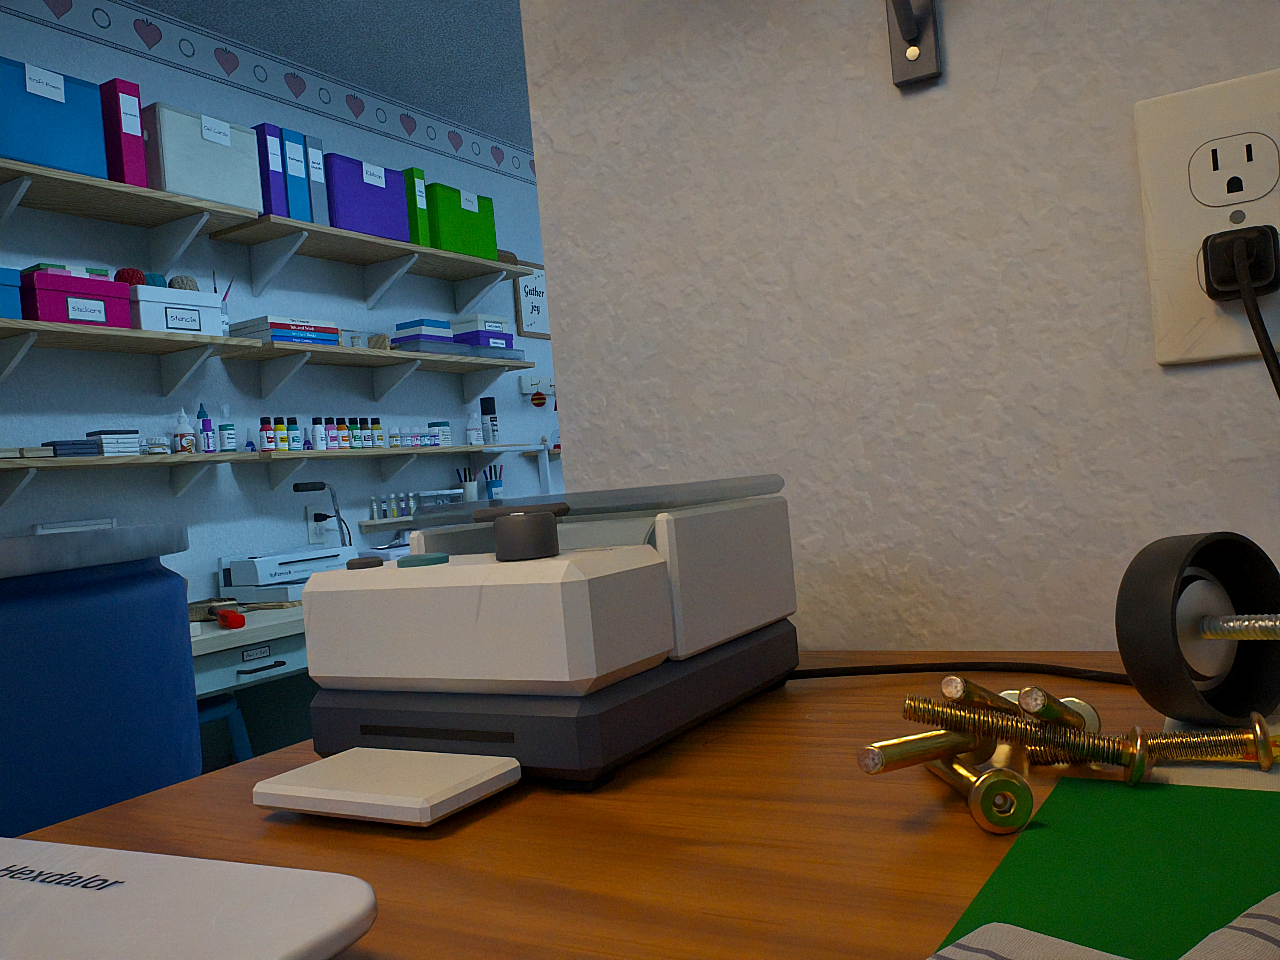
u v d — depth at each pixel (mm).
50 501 2507
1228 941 152
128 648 636
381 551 3177
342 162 3074
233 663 2197
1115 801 276
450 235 3463
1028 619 496
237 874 231
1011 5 487
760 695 449
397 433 3529
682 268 578
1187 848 241
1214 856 235
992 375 499
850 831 274
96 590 623
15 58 2518
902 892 233
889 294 522
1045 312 486
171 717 683
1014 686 422
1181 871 229
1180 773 295
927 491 517
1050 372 486
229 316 2987
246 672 2188
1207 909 210
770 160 550
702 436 577
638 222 591
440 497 3687
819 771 330
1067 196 479
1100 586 480
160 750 663
